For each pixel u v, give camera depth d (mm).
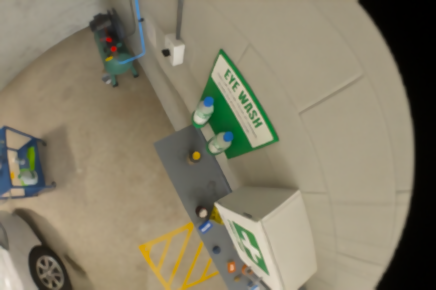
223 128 709
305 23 161
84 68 2032
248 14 267
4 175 1004
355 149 180
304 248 365
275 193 473
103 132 1916
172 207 1839
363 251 155
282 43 242
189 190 1027
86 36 2129
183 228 1811
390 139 91
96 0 1725
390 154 95
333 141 232
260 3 215
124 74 2037
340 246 246
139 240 1765
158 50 1040
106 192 1822
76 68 2029
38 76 1991
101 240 1735
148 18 850
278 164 457
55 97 1951
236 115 557
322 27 135
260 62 334
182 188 1027
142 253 1743
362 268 142
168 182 1876
